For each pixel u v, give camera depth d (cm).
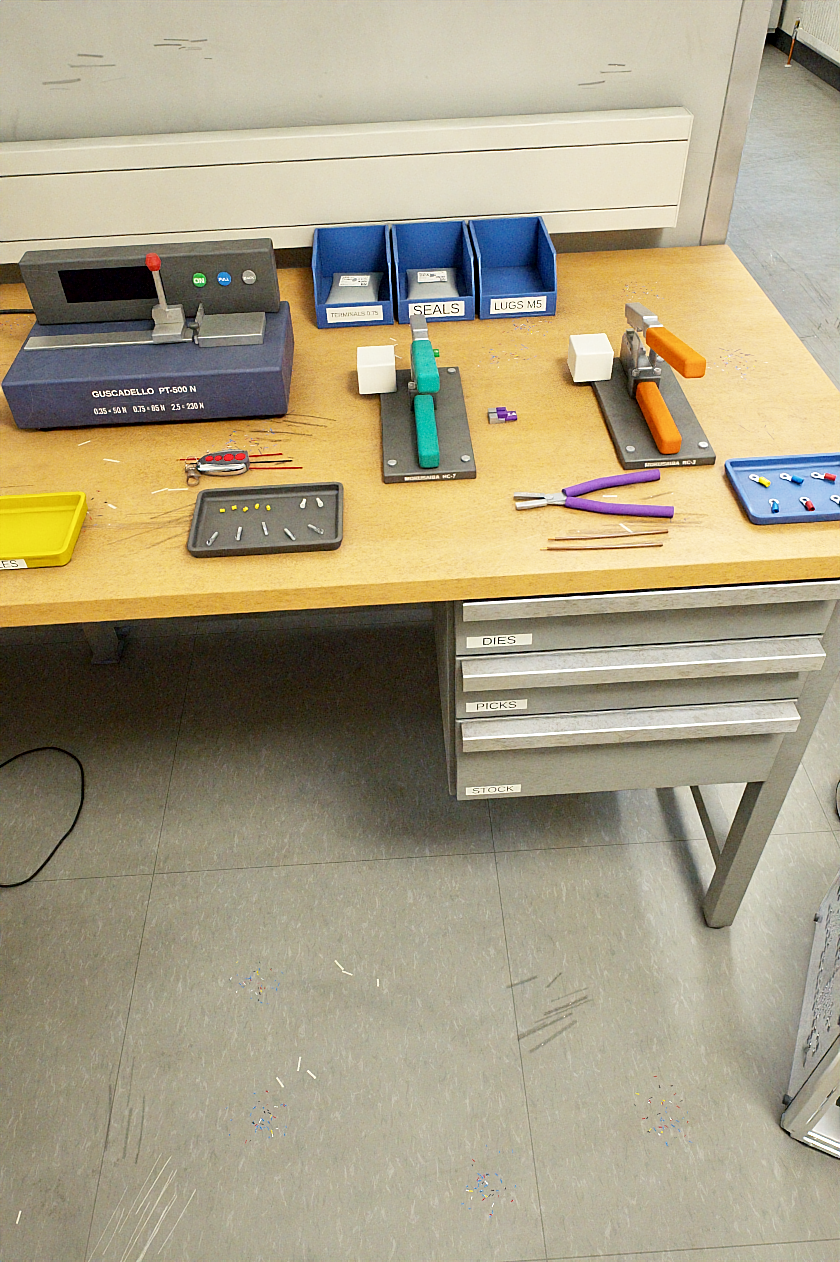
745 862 135.2
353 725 184.1
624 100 127.7
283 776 175.5
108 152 124.1
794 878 156.2
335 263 135.1
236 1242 120.7
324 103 126.0
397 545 90.4
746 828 129.0
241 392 105.0
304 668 196.0
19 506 96.0
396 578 86.8
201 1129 130.8
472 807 168.9
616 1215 121.4
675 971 145.1
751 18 121.2
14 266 139.3
